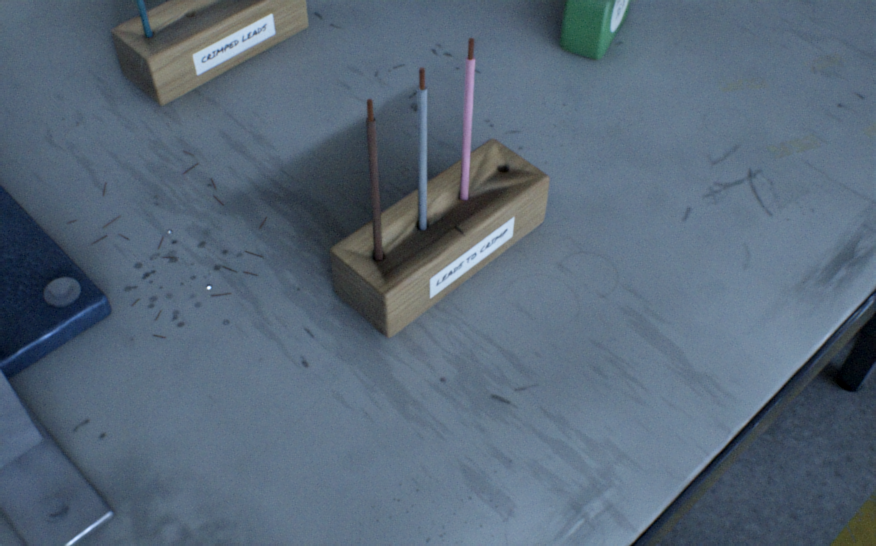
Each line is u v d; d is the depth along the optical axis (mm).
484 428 522
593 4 685
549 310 573
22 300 552
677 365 549
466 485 501
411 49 729
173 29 674
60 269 567
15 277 563
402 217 563
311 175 643
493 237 576
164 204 625
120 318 567
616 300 578
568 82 706
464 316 570
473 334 562
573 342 559
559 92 699
